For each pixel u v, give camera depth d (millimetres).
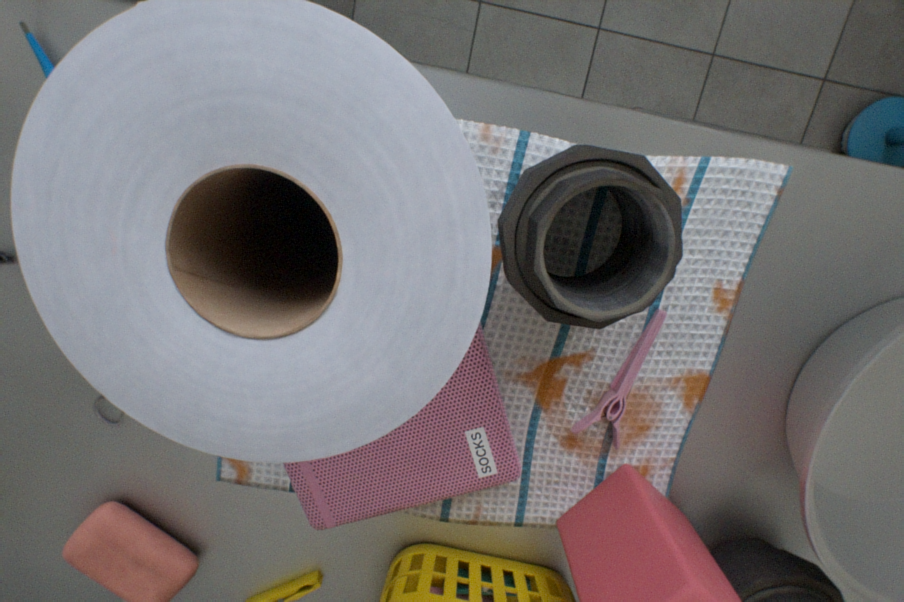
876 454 427
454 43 1121
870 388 410
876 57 1142
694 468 433
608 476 427
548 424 417
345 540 447
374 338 149
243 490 432
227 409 155
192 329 148
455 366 152
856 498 439
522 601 406
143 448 419
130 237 140
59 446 418
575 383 407
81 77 129
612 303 312
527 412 414
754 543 446
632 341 398
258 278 188
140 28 126
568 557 398
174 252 144
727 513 446
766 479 437
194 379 152
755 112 1170
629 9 1108
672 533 352
